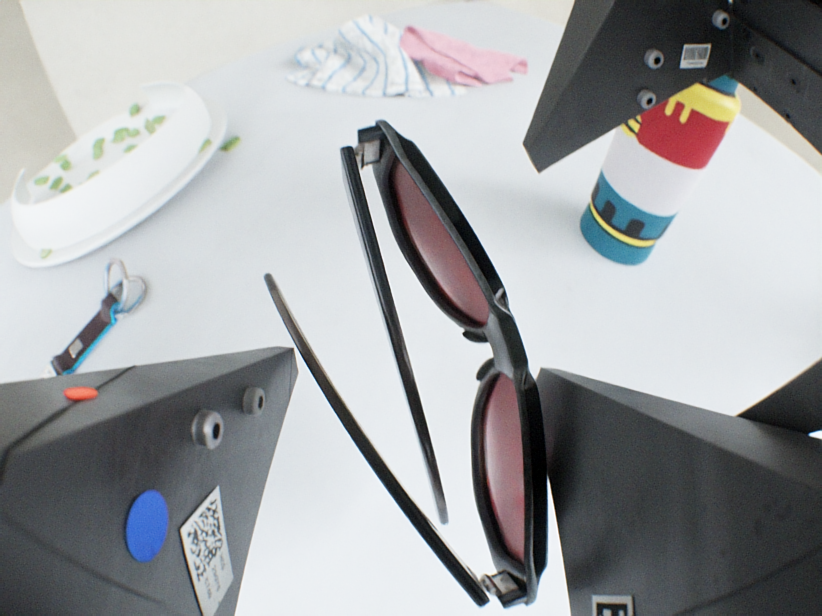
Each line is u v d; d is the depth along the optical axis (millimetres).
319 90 370
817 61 53
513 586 86
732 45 83
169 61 406
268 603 128
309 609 128
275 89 375
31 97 748
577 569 66
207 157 271
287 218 254
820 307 236
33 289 212
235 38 459
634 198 201
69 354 182
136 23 329
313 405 183
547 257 243
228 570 57
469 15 587
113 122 328
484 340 114
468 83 369
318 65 397
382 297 100
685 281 239
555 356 203
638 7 73
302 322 209
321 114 338
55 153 951
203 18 398
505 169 295
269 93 369
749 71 84
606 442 67
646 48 85
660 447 50
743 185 329
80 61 302
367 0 574
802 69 59
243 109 349
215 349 196
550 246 249
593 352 205
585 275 236
